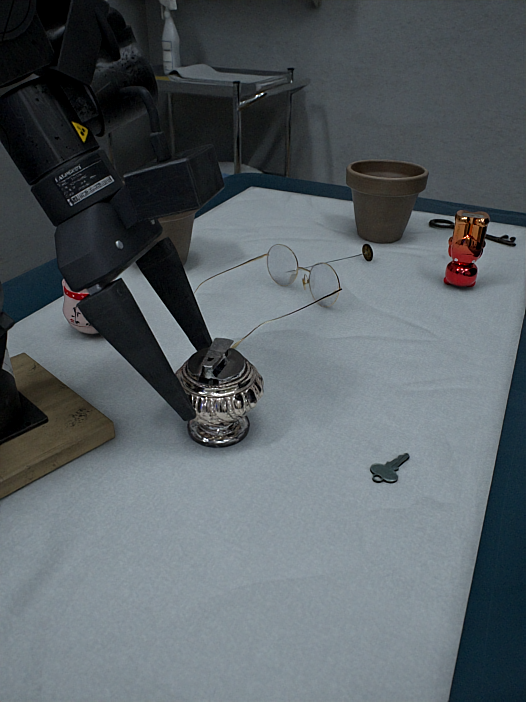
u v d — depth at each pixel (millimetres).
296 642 336
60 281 744
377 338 626
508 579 378
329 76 1941
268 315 666
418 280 750
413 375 567
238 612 351
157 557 384
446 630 345
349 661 327
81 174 393
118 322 392
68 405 491
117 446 475
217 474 449
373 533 403
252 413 514
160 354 416
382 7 1778
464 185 1907
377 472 450
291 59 1971
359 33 1840
